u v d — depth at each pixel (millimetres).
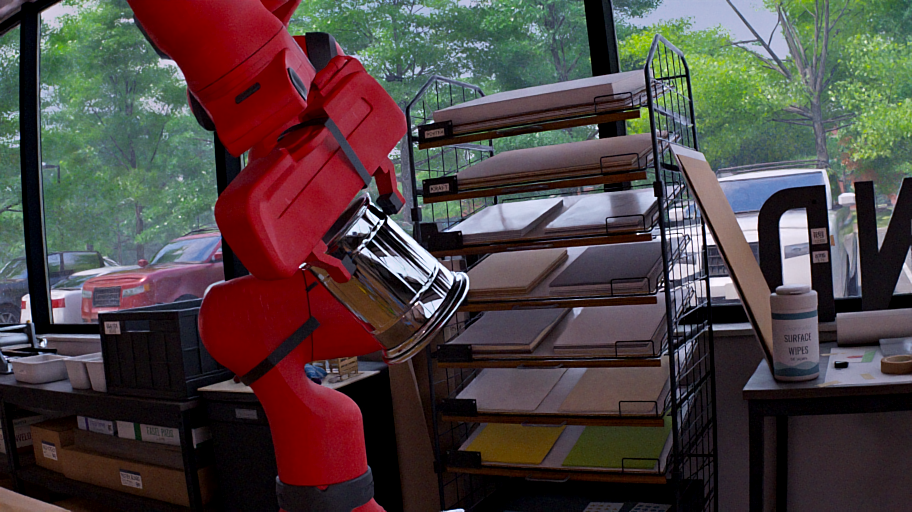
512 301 1867
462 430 2589
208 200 33896
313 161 615
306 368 2222
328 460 885
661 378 1867
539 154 2090
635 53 25407
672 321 1819
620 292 1737
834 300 2093
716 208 1862
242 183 579
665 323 1861
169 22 526
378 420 2425
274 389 878
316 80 637
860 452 1956
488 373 2142
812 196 2032
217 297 875
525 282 1887
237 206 562
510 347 1887
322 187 616
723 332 2135
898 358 1527
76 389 2601
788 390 1508
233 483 2251
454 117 1948
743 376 2124
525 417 1870
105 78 40269
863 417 1951
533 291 1881
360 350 921
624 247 2007
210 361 2364
